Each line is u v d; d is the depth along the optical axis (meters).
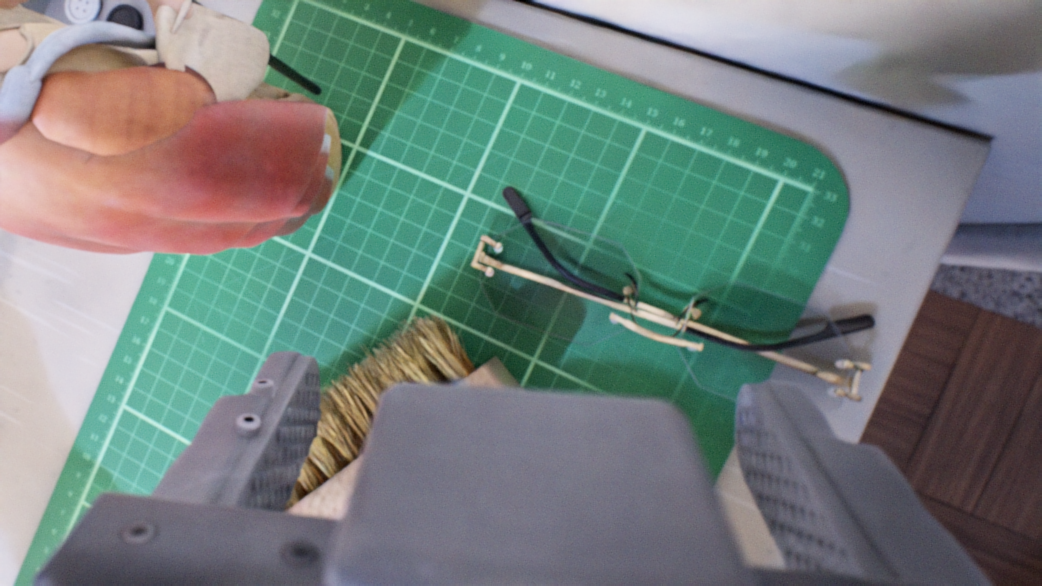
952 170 0.304
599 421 0.086
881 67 0.277
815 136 0.317
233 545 0.105
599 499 0.073
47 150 0.171
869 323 0.304
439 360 0.314
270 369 0.185
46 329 0.412
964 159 0.303
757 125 0.320
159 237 0.205
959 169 0.303
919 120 0.320
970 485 0.916
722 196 0.322
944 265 0.929
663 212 0.328
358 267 0.363
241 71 0.203
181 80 0.184
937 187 0.305
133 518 0.112
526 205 0.340
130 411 0.393
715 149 0.324
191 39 0.191
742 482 0.321
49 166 0.173
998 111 0.277
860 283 0.311
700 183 0.325
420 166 0.357
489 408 0.090
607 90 0.336
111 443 0.396
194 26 0.192
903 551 0.116
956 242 0.501
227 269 0.381
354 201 0.365
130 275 0.400
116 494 0.118
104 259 0.404
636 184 0.332
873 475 0.134
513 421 0.087
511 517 0.071
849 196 0.313
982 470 0.913
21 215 0.188
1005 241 0.442
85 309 0.406
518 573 0.065
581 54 0.343
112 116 0.170
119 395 0.395
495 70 0.349
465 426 0.086
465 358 0.338
